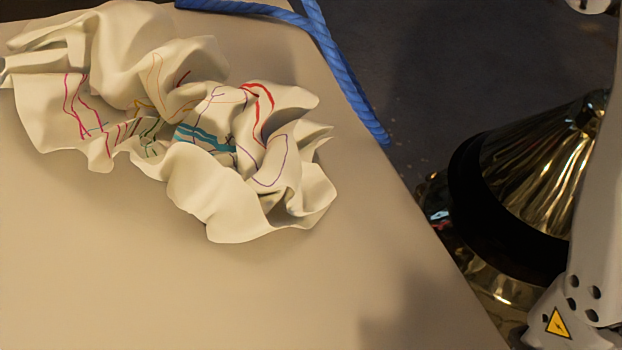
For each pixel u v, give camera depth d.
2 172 0.598
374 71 2.043
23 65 0.621
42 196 0.587
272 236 0.578
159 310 0.541
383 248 0.577
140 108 0.624
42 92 0.615
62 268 0.555
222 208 0.563
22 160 0.605
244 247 0.572
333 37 2.104
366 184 0.608
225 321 0.539
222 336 0.533
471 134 1.942
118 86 0.610
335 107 0.650
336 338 0.536
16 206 0.581
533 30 2.157
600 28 2.174
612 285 0.368
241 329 0.536
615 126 0.358
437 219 1.399
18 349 0.520
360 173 0.614
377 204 0.598
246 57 0.676
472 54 2.094
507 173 1.289
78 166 0.604
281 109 0.596
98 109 0.629
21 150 0.610
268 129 0.604
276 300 0.549
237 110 0.583
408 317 0.547
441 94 2.010
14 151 0.609
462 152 1.395
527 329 0.436
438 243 0.582
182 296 0.548
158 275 0.556
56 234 0.570
